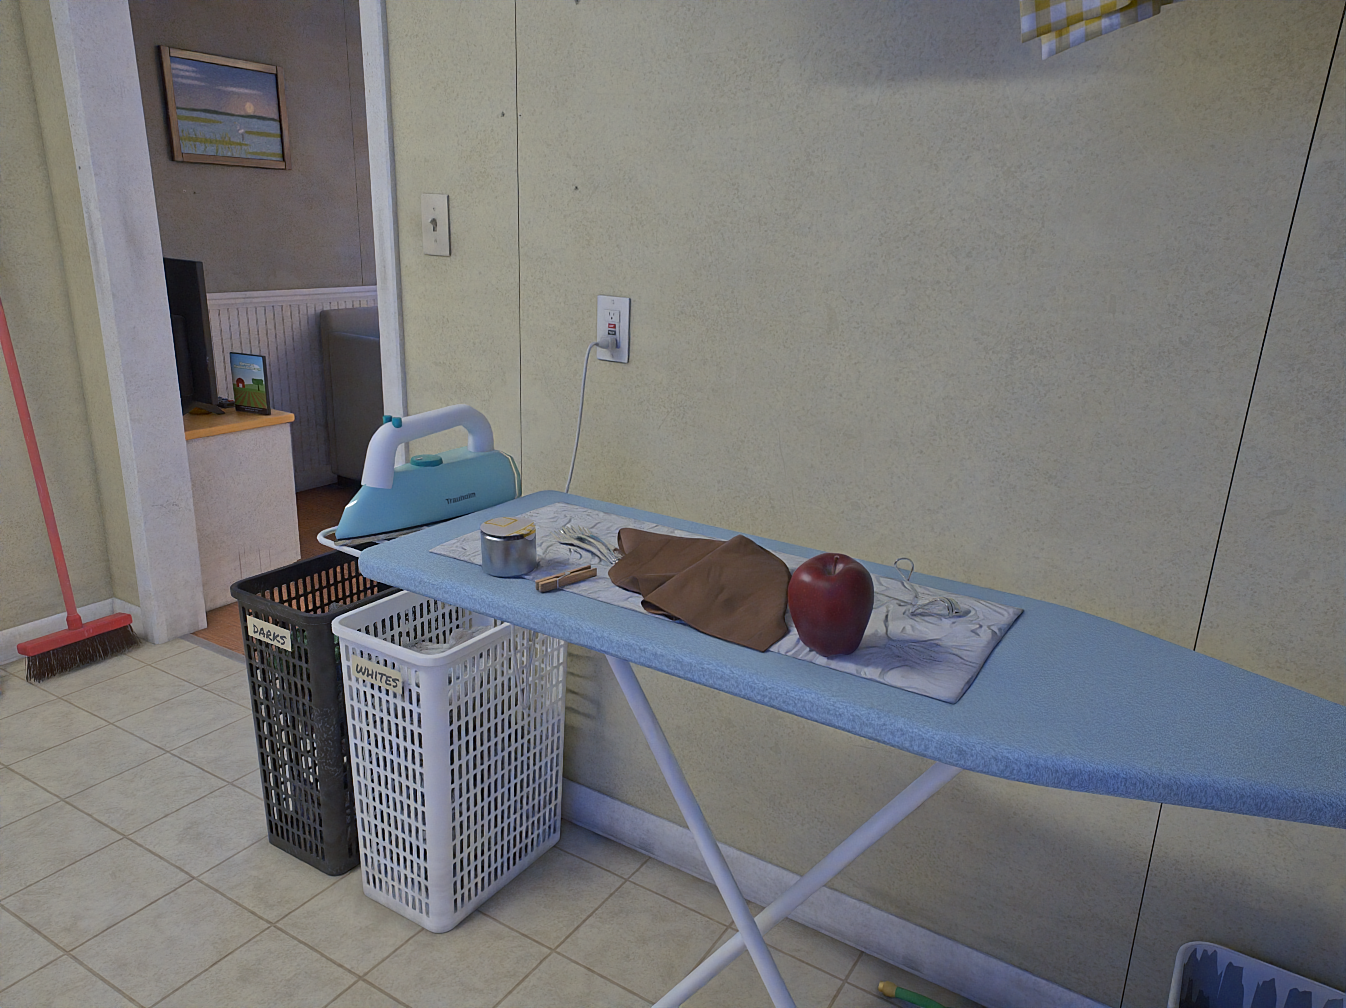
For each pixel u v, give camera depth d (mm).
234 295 3908
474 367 1961
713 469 1717
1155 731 798
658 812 1982
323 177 4176
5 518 2653
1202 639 1361
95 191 2480
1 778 2198
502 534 1047
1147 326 1305
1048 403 1393
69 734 2377
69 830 2030
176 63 3571
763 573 1040
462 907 1799
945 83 1367
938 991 1693
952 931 1683
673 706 1895
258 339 4052
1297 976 1356
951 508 1504
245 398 3173
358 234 4381
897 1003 1664
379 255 2008
